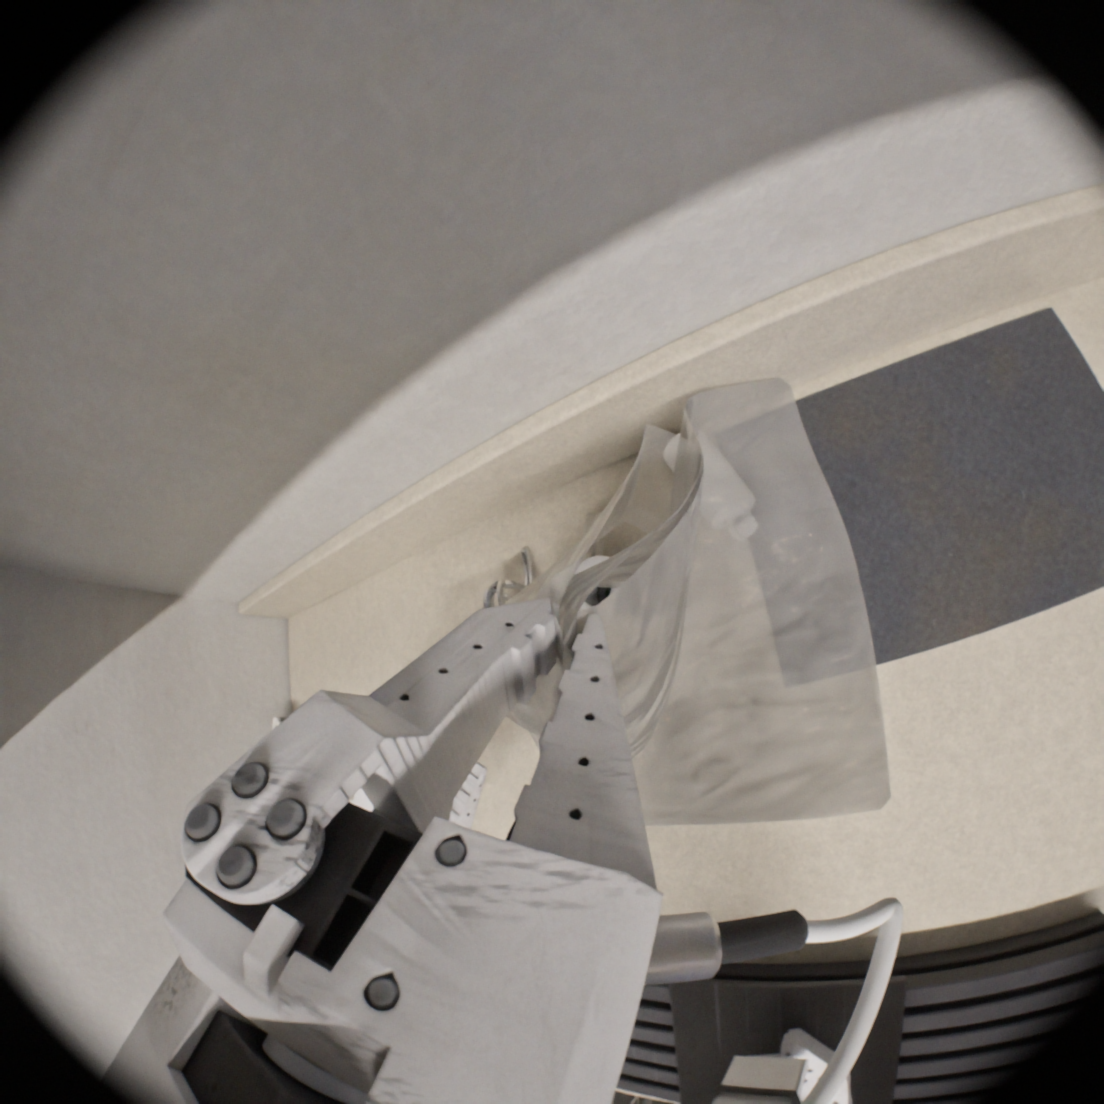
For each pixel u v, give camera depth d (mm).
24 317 125
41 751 325
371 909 51
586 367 291
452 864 51
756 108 127
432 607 488
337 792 55
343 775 57
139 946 320
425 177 149
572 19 93
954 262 181
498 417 329
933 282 198
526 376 290
